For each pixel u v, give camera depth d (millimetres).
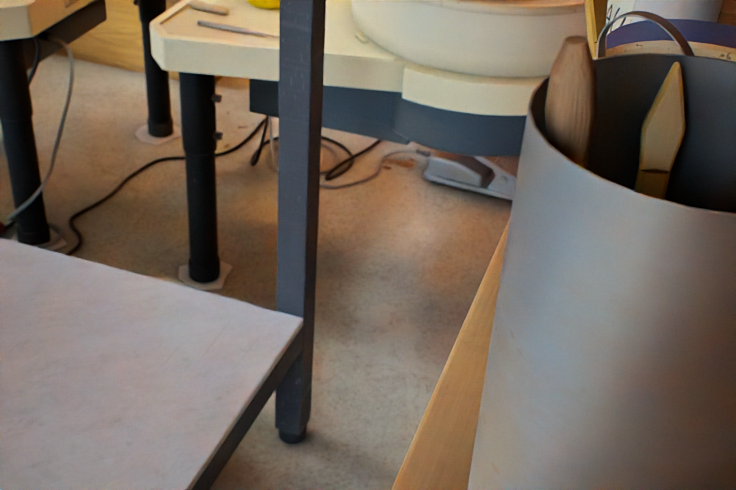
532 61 1440
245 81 2448
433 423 448
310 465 1437
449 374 475
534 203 297
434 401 460
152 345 1276
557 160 282
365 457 1455
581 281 288
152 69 2105
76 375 1225
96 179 2042
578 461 317
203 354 1267
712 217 260
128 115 2273
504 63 1437
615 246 276
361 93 1613
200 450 1134
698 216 261
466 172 2059
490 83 1437
